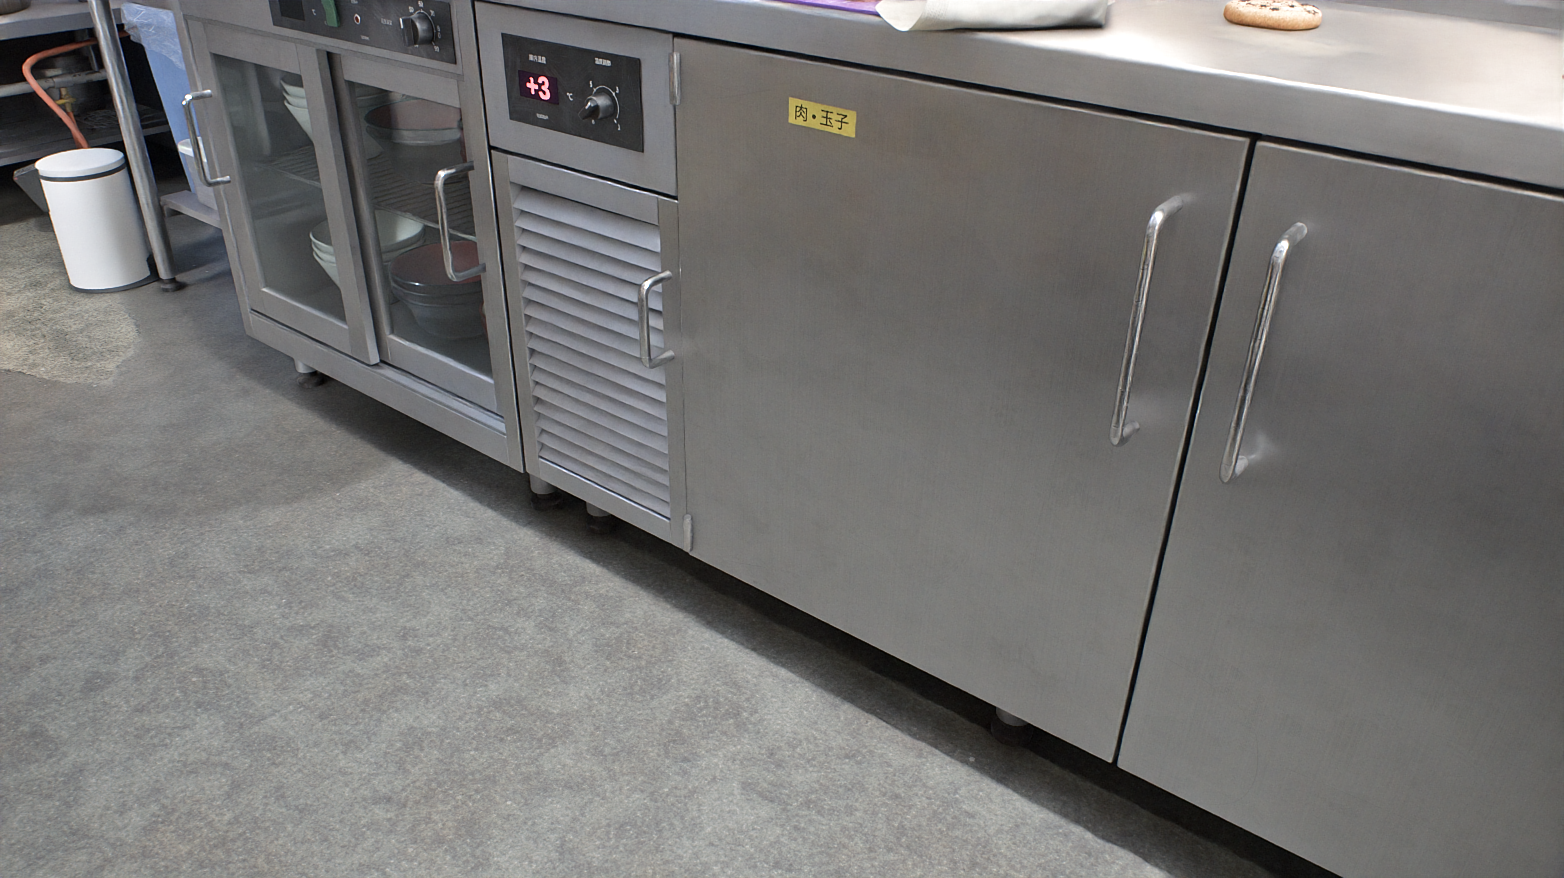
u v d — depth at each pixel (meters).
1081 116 0.901
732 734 1.333
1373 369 0.836
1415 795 0.946
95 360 2.166
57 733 1.311
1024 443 1.058
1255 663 0.994
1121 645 1.078
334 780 1.259
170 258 2.440
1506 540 0.823
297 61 1.587
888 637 1.274
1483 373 0.790
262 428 1.946
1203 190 0.864
